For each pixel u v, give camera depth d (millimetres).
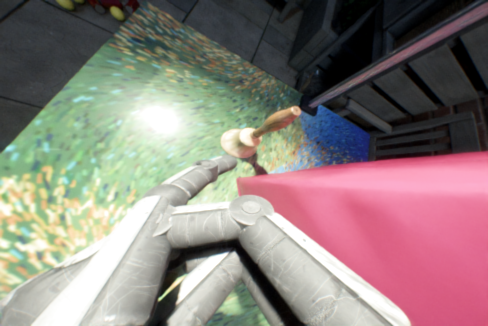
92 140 193
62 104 186
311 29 1261
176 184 64
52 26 734
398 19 686
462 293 54
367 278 84
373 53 743
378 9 839
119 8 856
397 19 691
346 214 91
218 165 92
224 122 280
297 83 1480
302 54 1320
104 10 821
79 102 193
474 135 607
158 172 221
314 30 1193
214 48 293
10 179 160
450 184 56
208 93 274
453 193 54
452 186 55
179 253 64
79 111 192
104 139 199
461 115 653
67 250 170
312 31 1222
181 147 240
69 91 190
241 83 309
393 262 72
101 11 820
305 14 1595
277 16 1490
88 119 195
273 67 1365
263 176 220
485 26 428
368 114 752
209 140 262
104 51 213
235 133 254
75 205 178
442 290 59
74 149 185
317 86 1253
